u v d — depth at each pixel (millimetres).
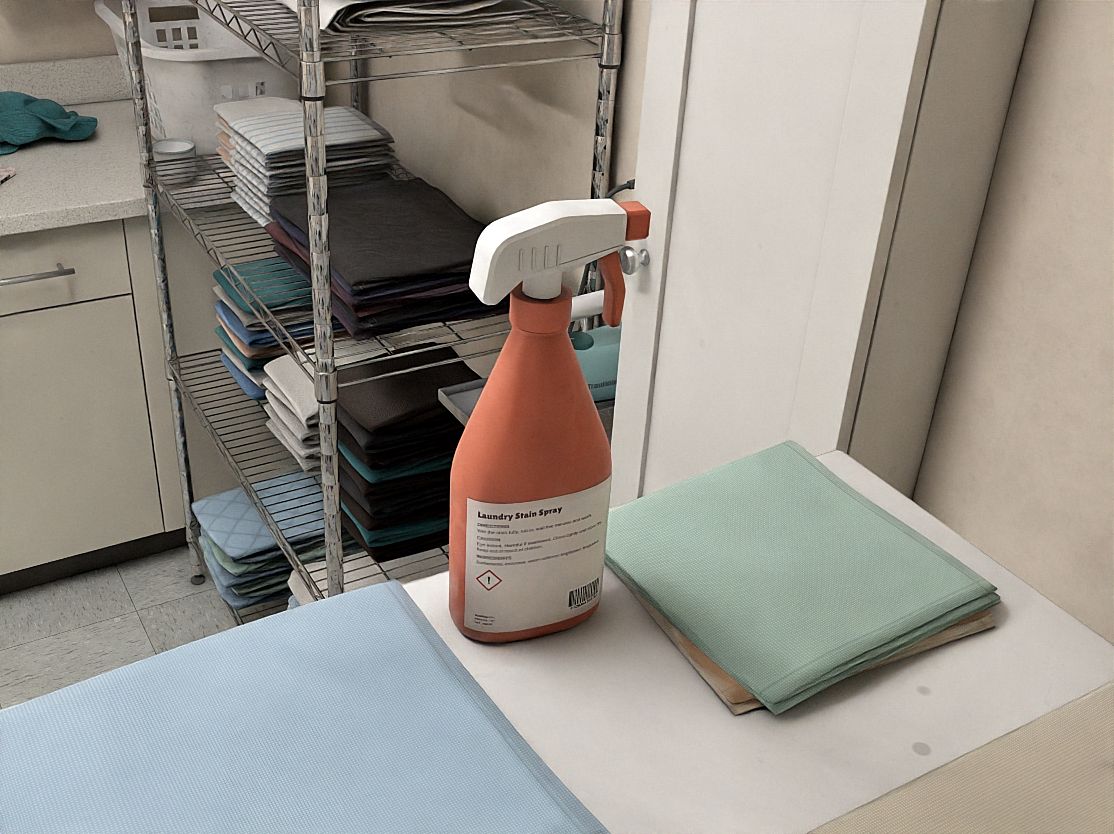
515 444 674
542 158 1887
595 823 597
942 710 713
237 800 594
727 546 810
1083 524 1163
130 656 2546
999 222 1168
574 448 688
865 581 788
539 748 670
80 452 2548
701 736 685
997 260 1180
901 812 642
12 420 2439
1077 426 1144
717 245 1345
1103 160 1058
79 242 2341
